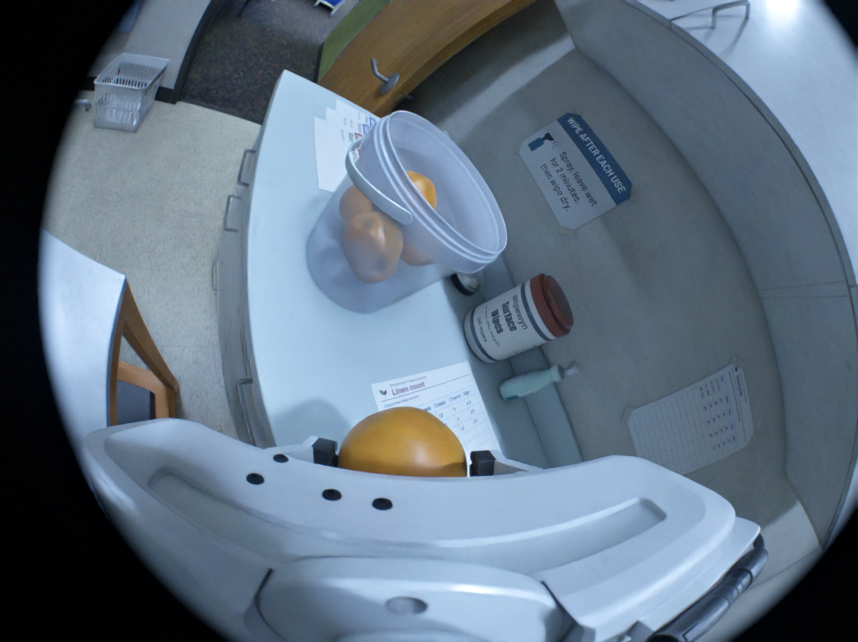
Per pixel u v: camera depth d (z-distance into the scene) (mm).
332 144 428
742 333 360
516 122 663
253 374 205
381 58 747
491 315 489
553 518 53
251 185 273
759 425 298
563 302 480
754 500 238
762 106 140
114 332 84
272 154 302
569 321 459
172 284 577
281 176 308
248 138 1093
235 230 422
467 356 489
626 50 353
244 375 340
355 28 1542
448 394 401
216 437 53
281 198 297
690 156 405
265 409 184
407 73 638
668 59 258
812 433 139
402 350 371
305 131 379
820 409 131
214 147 871
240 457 50
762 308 337
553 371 476
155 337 450
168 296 548
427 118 849
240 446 56
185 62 451
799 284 194
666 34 213
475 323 505
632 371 482
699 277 423
